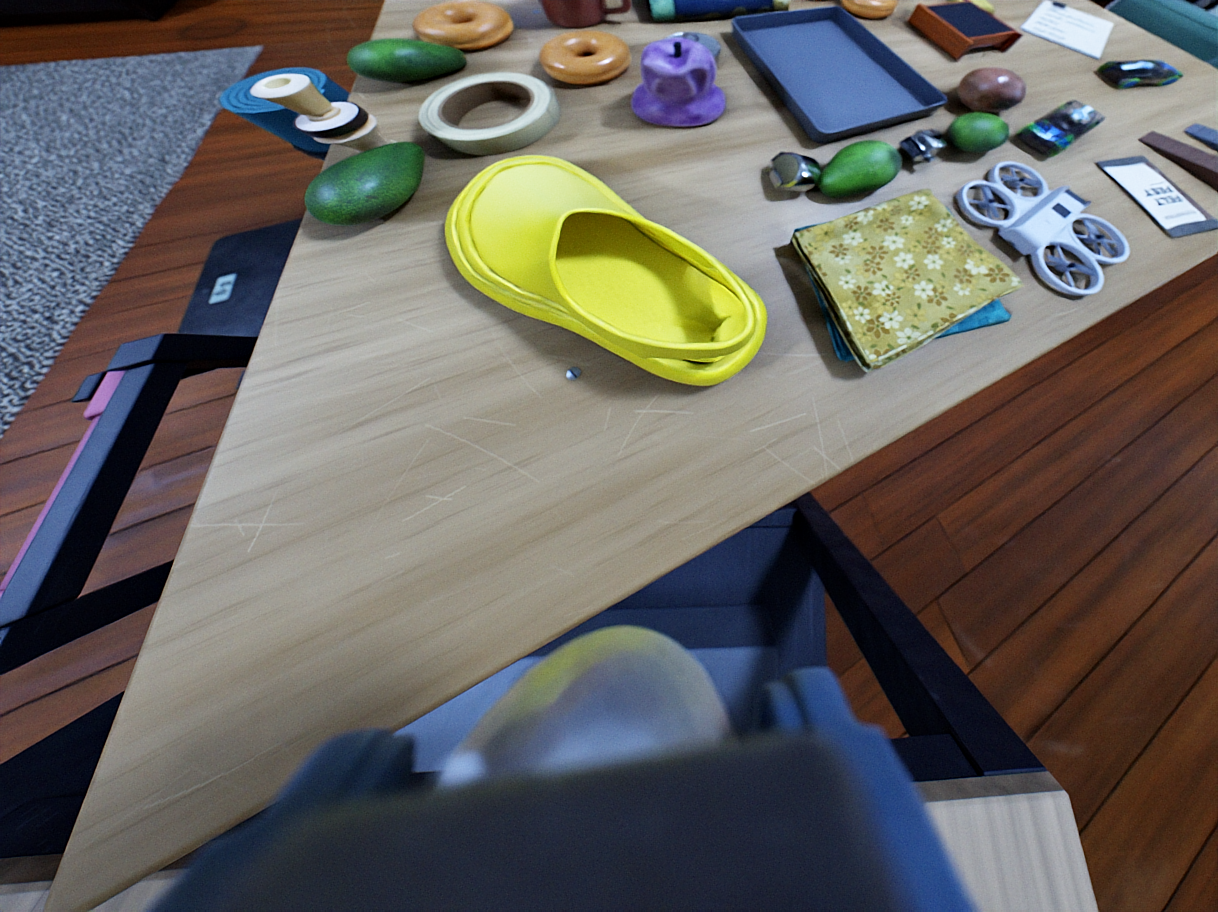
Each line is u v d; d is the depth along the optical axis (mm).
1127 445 812
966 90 486
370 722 162
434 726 382
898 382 277
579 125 407
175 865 170
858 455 246
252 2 1435
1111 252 365
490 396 242
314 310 261
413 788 204
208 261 807
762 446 242
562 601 191
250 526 194
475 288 284
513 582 193
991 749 231
